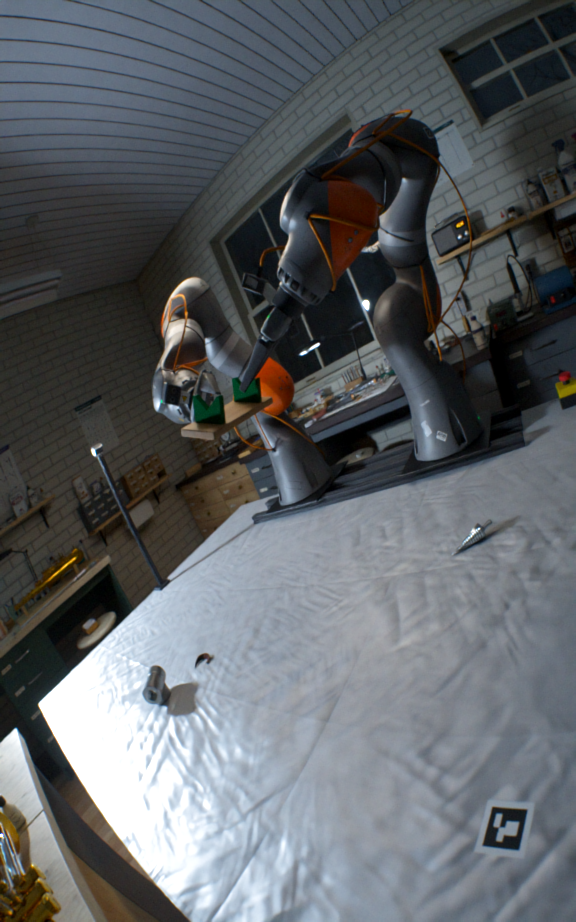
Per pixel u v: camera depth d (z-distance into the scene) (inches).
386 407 76.67
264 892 11.20
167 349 40.23
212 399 37.97
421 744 15.11
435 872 9.30
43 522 96.39
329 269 22.76
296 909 10.04
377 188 24.26
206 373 31.95
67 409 109.83
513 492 28.84
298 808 14.97
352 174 23.66
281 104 84.62
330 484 53.70
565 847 7.13
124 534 118.47
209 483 126.95
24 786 17.37
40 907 6.85
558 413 35.04
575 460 26.45
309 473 54.38
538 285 56.59
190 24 45.53
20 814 14.01
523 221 62.50
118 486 114.05
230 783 18.08
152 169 83.38
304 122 84.63
